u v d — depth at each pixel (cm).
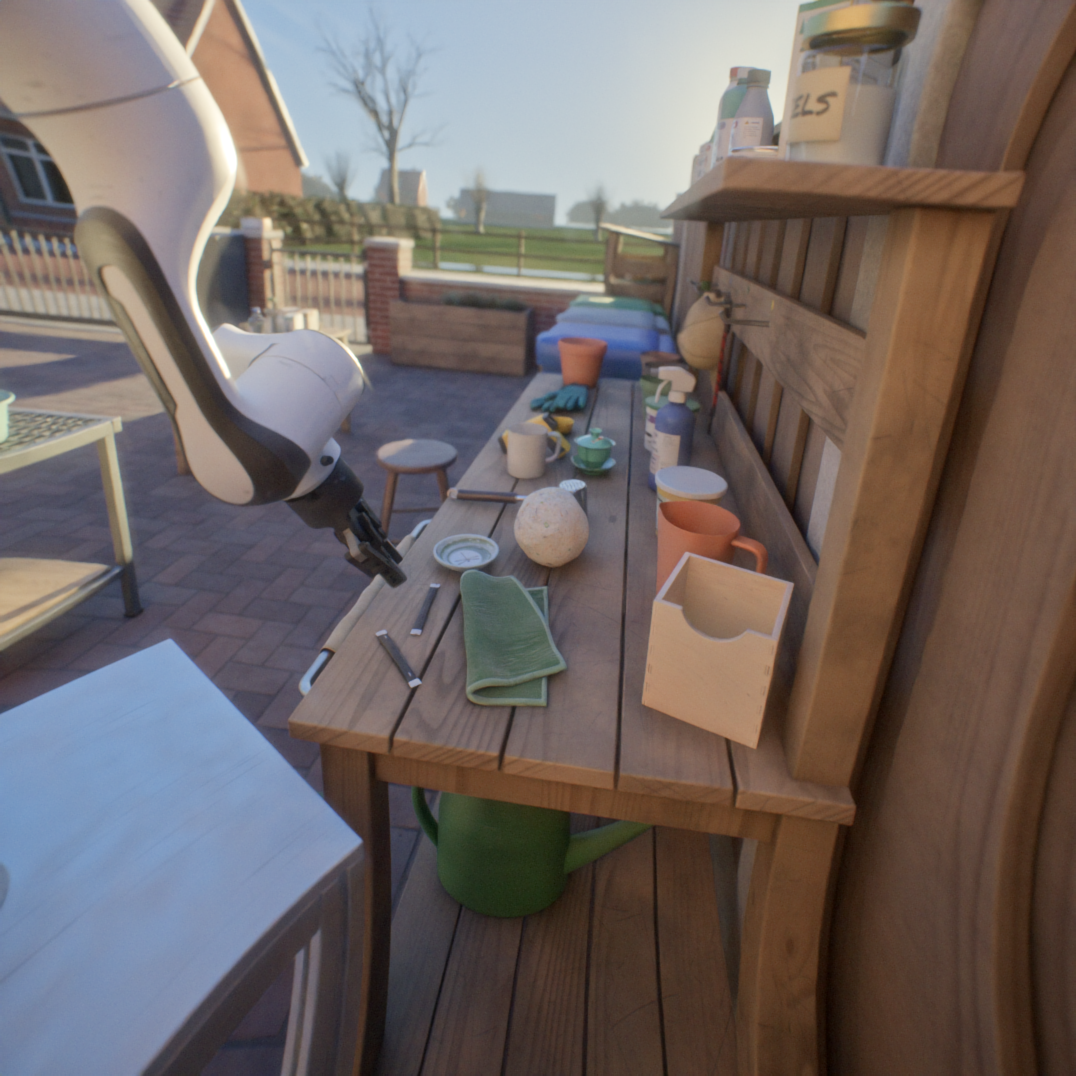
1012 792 42.8
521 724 64.4
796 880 63.1
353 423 396.1
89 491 283.1
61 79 40.0
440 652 74.1
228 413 48.7
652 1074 83.3
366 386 481.0
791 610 78.0
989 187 41.4
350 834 54.5
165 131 42.8
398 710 65.1
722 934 120.3
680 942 94.1
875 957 61.2
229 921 48.6
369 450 353.7
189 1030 45.6
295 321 320.0
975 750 46.0
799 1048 68.2
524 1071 82.4
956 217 43.9
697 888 101.3
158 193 43.2
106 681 70.0
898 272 46.5
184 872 51.7
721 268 172.7
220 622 201.3
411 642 75.5
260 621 203.4
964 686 47.6
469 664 70.0
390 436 377.4
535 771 60.6
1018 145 49.0
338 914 53.7
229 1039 109.8
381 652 73.5
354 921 55.6
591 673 72.3
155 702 67.3
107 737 63.2
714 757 61.8
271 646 192.2
